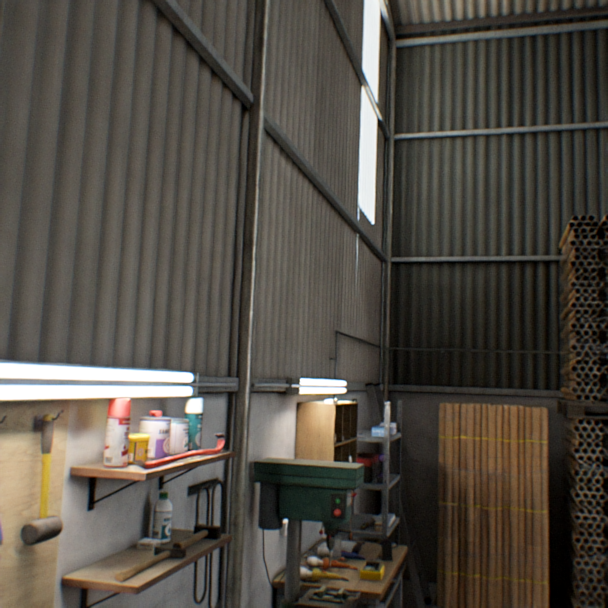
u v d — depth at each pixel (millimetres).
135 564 2028
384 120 7303
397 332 7112
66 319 1904
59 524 1736
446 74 7341
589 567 5337
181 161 2642
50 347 1861
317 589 3359
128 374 1985
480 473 5611
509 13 7122
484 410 5650
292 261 4024
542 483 5463
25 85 1735
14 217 1697
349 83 5616
